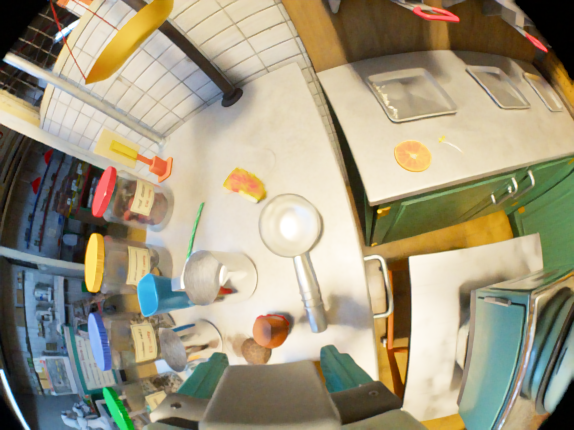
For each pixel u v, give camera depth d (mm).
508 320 110
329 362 108
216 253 243
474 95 212
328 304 241
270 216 270
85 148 442
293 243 273
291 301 263
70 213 1985
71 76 189
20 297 1077
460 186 277
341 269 244
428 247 856
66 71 164
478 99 208
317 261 260
